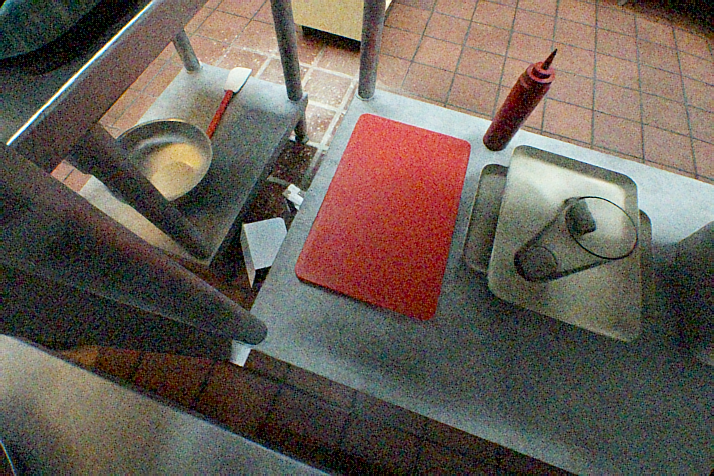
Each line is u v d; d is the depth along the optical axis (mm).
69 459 396
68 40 259
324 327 503
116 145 336
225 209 650
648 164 940
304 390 662
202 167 677
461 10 1217
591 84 1072
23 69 237
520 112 560
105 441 405
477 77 1067
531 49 1137
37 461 393
